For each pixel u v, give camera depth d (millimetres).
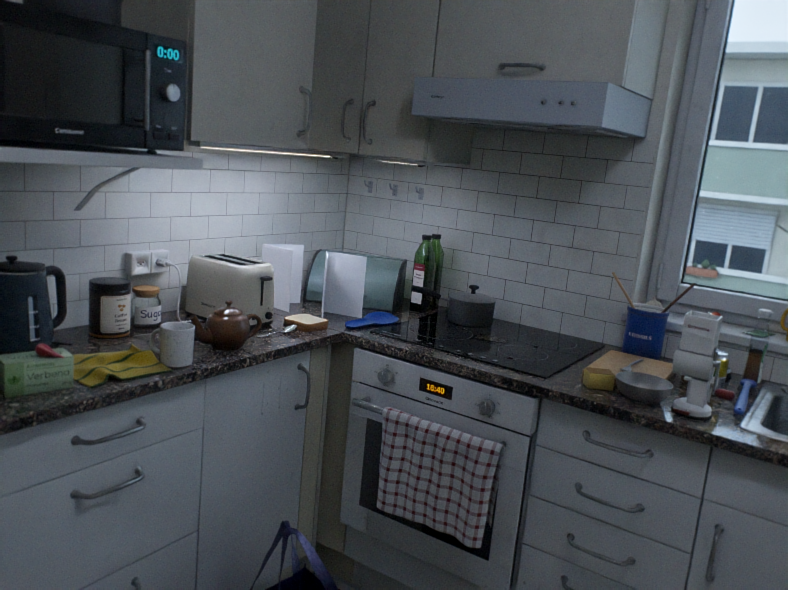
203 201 2279
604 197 2320
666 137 2270
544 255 2456
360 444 2209
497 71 2131
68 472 1529
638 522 1793
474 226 2593
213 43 1795
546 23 2033
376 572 2372
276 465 2114
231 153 2350
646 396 1759
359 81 2410
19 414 1378
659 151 2232
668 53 2173
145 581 1771
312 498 2301
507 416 1915
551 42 2031
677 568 1753
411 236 2748
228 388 1884
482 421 1986
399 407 2111
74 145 1793
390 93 2347
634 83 2019
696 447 1695
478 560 2018
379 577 2367
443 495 1978
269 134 2016
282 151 2131
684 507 1726
